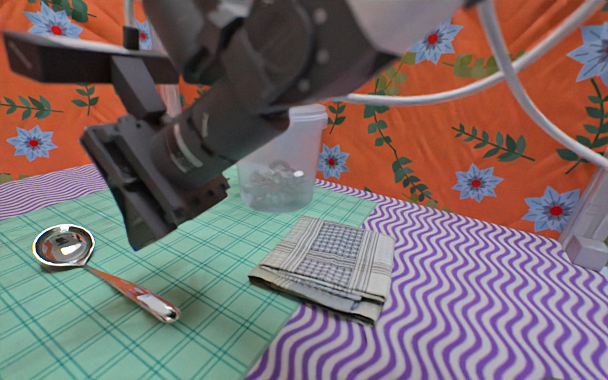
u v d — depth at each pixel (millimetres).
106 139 201
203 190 247
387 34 117
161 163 212
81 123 685
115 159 210
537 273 406
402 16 111
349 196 620
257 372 254
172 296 329
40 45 166
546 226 496
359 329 302
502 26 431
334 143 649
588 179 445
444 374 261
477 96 479
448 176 549
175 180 220
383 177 618
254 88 145
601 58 391
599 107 409
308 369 259
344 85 155
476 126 495
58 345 266
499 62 188
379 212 558
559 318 331
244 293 340
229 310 315
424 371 263
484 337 301
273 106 163
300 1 125
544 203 486
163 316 293
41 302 311
